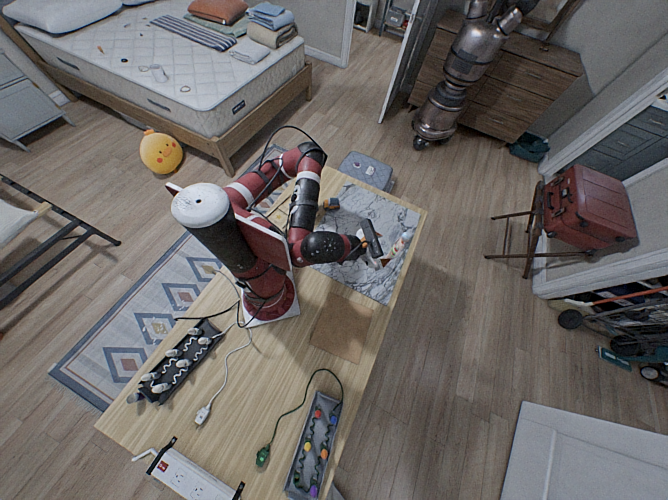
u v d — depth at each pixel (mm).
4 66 1611
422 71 2349
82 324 1393
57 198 1761
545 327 1712
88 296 1469
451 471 1263
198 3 1913
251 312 818
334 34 2835
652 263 1189
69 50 1668
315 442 684
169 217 1791
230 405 706
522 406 1431
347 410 733
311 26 2878
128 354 1344
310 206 710
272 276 605
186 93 1560
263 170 781
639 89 1763
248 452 661
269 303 728
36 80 2015
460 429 1358
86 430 1177
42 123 1905
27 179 1808
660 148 1976
